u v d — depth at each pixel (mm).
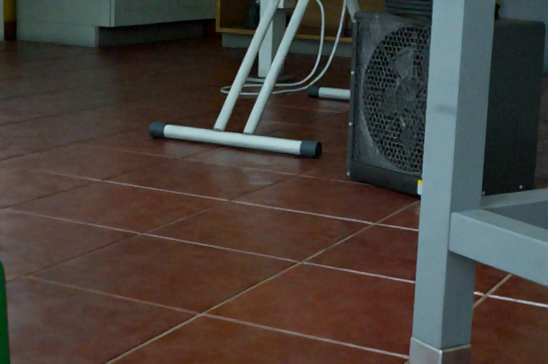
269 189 1939
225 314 1286
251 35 4386
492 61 1793
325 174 2082
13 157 2137
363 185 2000
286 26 4543
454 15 888
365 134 2014
